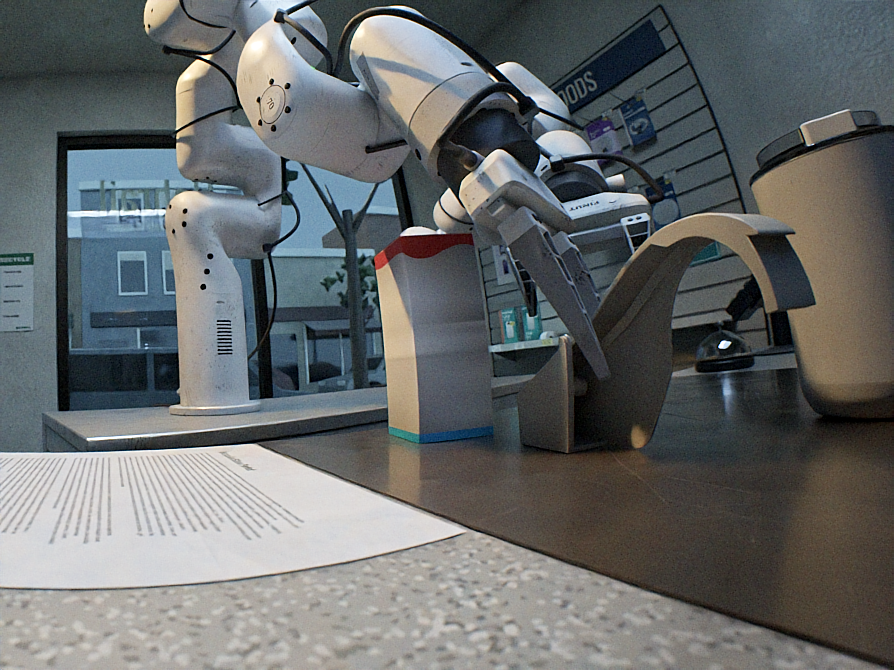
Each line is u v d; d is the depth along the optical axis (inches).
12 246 73.68
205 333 22.38
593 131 40.03
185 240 23.38
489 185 6.75
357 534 4.98
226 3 16.67
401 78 9.46
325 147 11.81
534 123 14.38
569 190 9.48
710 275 25.75
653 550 2.27
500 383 22.99
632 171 35.48
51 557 5.08
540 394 7.26
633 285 5.00
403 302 11.08
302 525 5.65
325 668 2.51
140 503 7.53
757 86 16.58
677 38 24.22
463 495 5.54
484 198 6.86
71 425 18.94
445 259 10.52
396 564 3.97
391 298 11.96
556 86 45.58
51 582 4.35
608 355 6.08
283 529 5.60
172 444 15.29
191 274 23.14
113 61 76.11
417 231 29.00
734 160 21.22
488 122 7.68
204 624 3.40
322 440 12.67
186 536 5.70
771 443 2.81
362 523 5.35
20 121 77.38
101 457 12.48
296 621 3.25
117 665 2.85
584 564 2.63
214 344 22.18
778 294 2.07
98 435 15.26
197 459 11.53
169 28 19.60
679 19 23.40
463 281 10.32
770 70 14.70
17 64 75.41
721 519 2.07
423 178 77.07
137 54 74.23
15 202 74.89
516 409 13.09
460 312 10.24
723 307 24.17
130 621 3.54
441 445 9.45
